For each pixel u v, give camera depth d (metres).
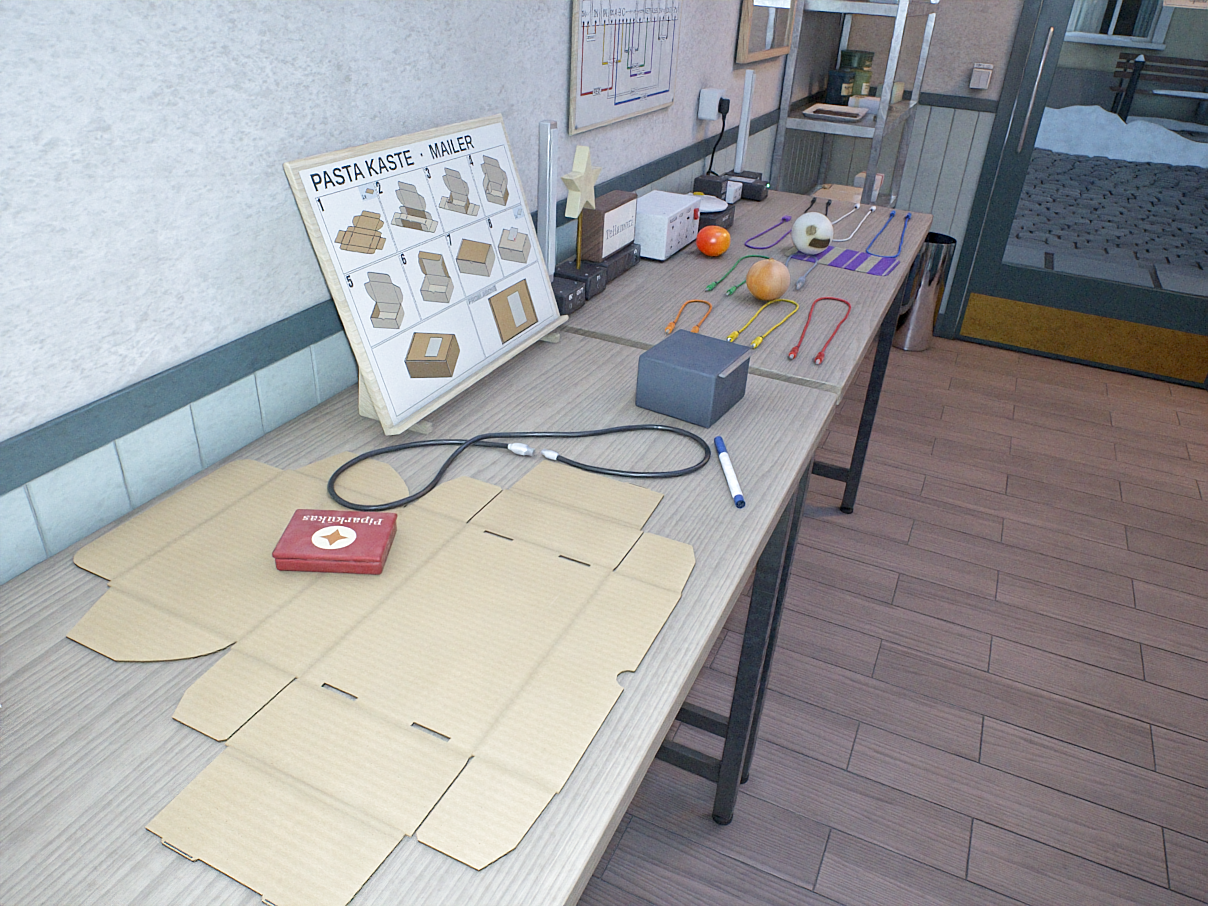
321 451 1.002
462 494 0.932
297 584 0.786
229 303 0.943
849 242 1.908
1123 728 1.887
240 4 0.855
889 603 2.234
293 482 0.936
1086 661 2.073
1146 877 1.566
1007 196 3.564
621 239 1.614
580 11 1.459
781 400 1.183
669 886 1.512
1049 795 1.720
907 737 1.839
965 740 1.838
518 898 0.536
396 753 0.626
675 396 1.102
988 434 3.103
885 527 2.542
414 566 0.819
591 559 0.842
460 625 0.750
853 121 2.831
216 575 0.791
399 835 0.567
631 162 1.854
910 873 1.555
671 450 1.045
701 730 1.829
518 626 0.752
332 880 0.537
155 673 0.685
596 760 0.633
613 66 1.628
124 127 0.776
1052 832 1.644
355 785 0.600
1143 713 1.929
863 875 1.548
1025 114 3.408
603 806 0.599
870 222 2.076
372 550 0.799
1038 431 3.145
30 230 0.722
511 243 1.253
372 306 0.998
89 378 0.809
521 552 0.846
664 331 1.384
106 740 0.625
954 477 2.820
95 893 0.523
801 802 1.680
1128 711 1.933
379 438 1.035
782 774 1.738
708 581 0.826
